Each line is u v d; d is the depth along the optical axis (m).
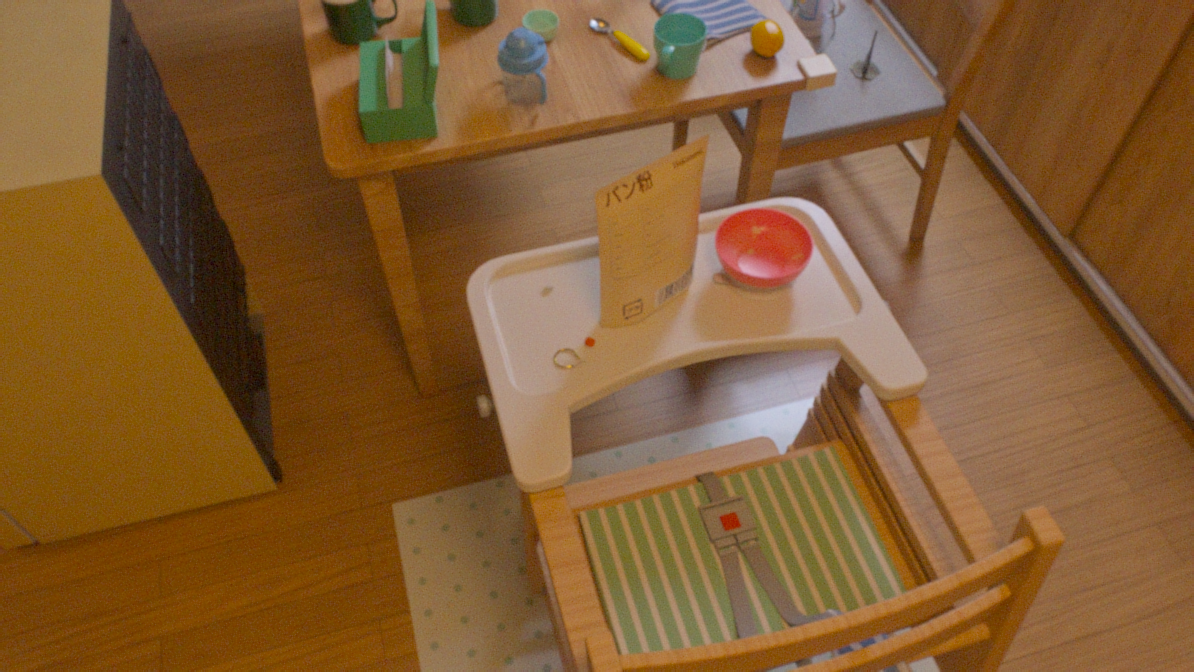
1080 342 2.077
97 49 1.335
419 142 1.428
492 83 1.511
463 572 1.754
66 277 1.298
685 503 1.219
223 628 1.692
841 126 1.859
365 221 2.291
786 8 2.082
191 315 1.478
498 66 1.537
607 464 1.891
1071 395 1.994
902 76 1.941
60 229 1.234
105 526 1.786
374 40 1.578
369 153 1.413
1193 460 1.901
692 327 1.198
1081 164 2.043
